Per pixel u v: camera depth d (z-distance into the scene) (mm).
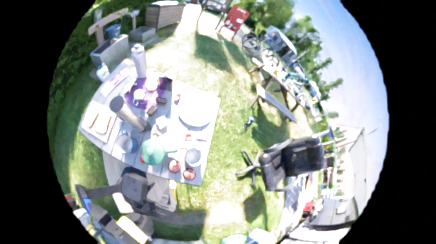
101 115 278
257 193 1265
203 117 579
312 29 9508
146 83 485
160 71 1289
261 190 1336
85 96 513
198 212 850
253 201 1202
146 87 478
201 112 588
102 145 259
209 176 1102
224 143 1364
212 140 1303
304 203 1835
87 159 389
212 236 728
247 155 1366
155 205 130
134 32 1011
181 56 1615
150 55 1293
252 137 1623
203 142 531
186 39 1922
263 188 1375
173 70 1417
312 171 718
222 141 1365
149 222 87
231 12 2227
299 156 904
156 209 130
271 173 867
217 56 2112
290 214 1410
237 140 1480
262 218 1104
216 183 1089
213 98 675
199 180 442
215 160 1206
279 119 2350
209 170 1103
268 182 840
